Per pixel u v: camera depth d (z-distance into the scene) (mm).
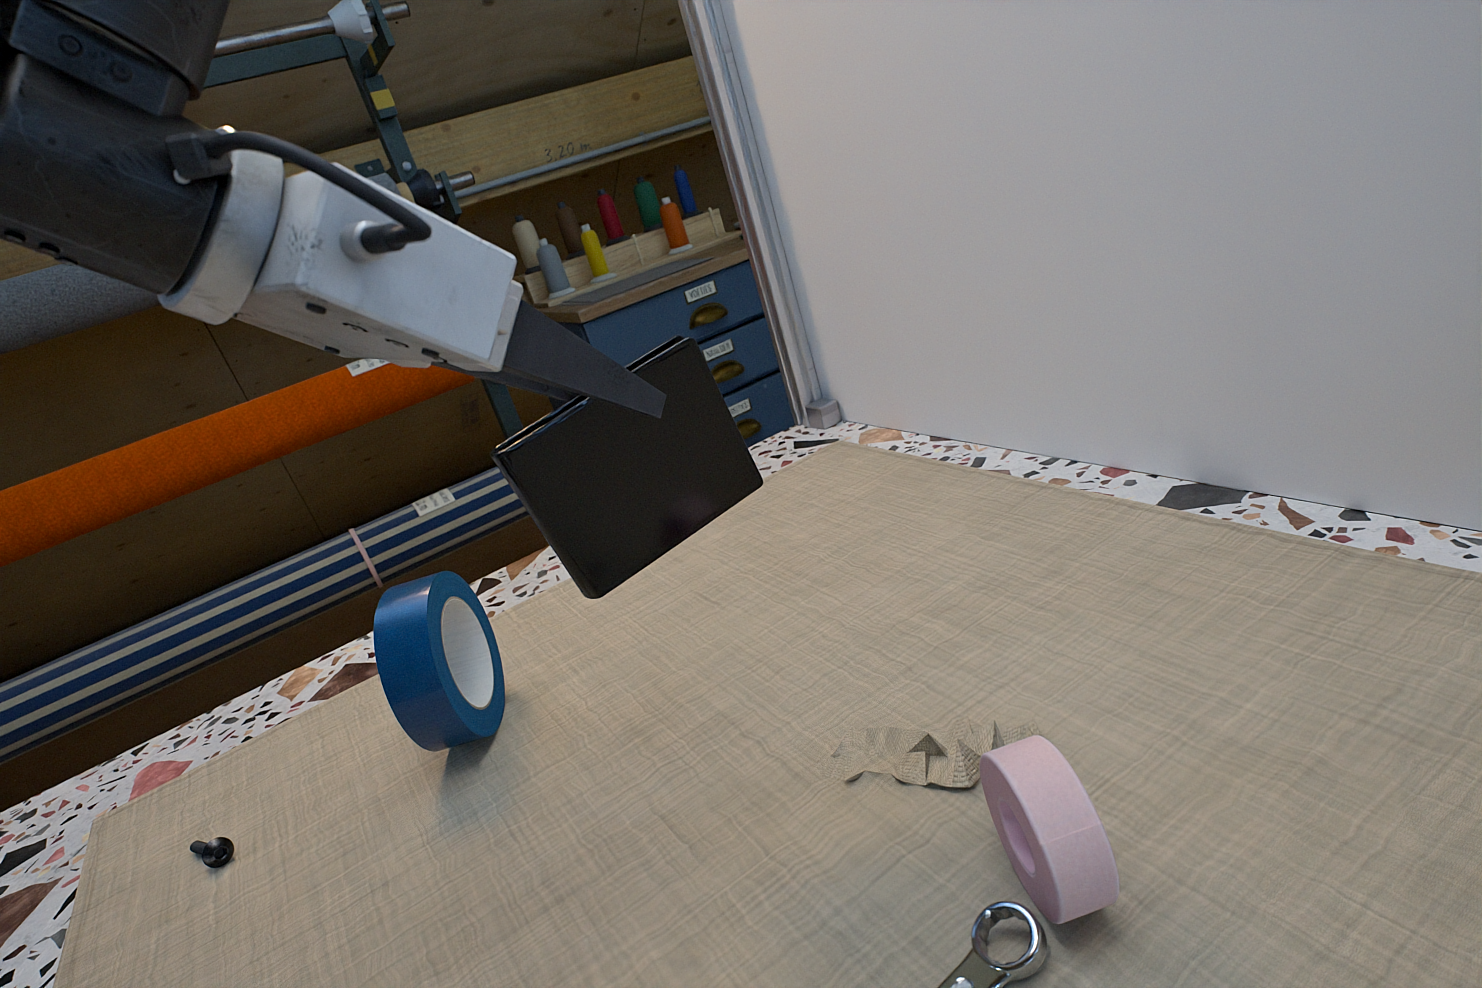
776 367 2091
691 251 2150
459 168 2093
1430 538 507
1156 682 463
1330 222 494
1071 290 662
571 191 2611
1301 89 477
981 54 637
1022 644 527
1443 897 318
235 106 1777
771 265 950
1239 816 373
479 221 2498
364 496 3580
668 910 418
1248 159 516
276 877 531
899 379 886
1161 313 607
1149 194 577
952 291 768
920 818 424
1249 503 597
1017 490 715
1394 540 515
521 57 2073
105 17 240
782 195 914
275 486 3130
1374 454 529
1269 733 410
